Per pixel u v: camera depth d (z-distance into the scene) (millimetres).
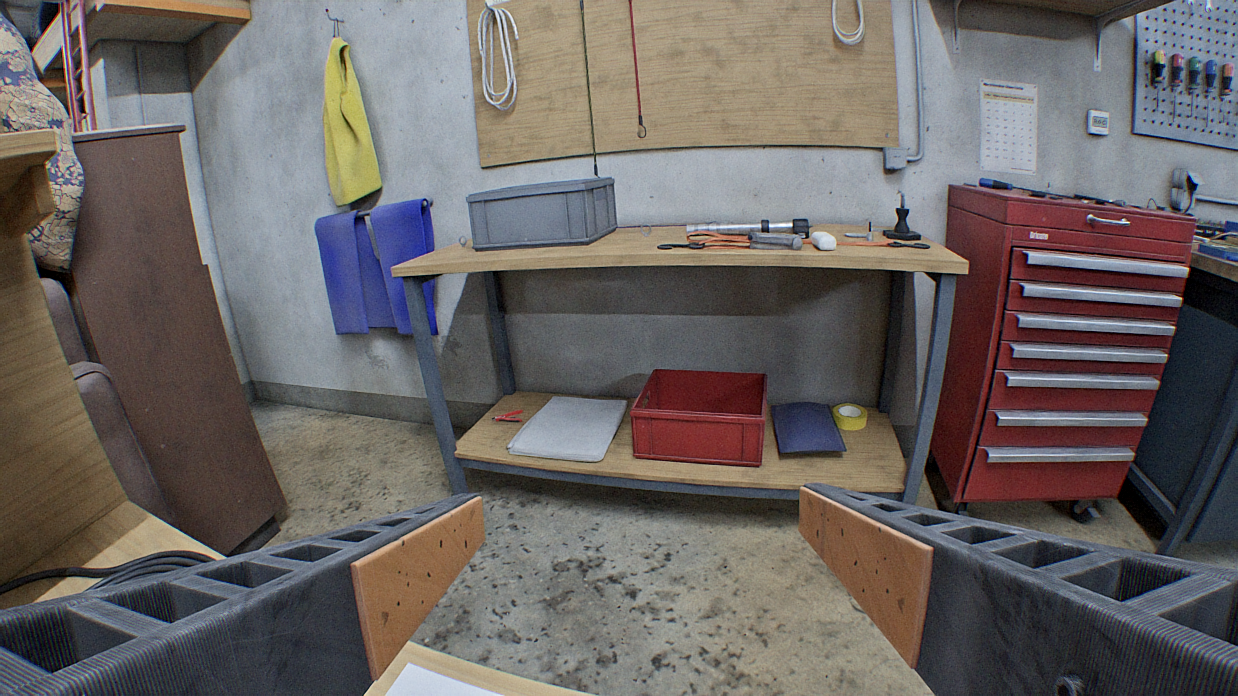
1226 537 792
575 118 1581
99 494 322
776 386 1755
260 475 1457
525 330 1954
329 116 1683
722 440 1418
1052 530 1187
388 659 58
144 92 1744
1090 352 931
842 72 1293
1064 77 1064
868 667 950
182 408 1172
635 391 1920
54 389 285
